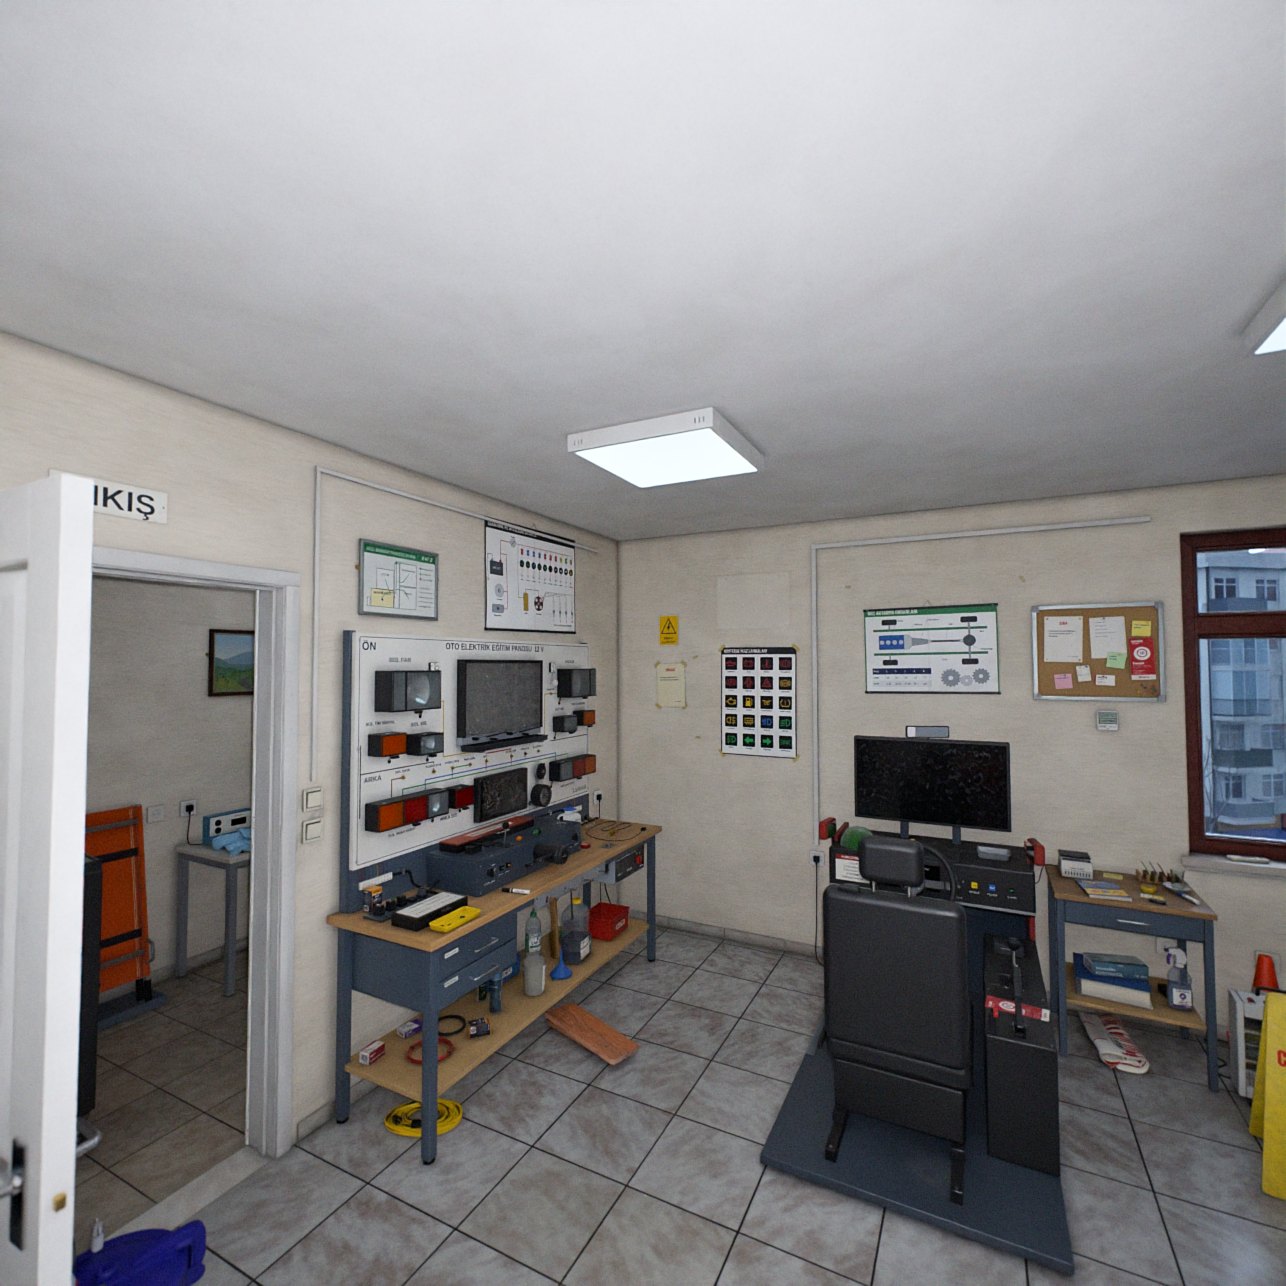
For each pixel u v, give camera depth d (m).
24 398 1.792
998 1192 2.166
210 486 2.221
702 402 2.227
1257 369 1.987
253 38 0.933
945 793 3.479
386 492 2.881
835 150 1.137
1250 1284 1.894
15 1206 0.973
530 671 3.652
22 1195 0.964
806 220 1.316
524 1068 2.903
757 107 1.049
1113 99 1.036
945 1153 2.338
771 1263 1.958
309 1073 2.509
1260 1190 2.230
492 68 0.980
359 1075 2.526
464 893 2.816
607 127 1.088
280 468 2.445
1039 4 0.887
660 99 1.034
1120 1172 2.308
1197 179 1.208
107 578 3.520
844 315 1.674
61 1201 0.961
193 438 2.175
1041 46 0.947
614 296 1.586
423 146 1.127
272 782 2.443
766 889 4.156
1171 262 1.457
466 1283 1.897
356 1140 2.467
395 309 1.643
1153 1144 2.442
